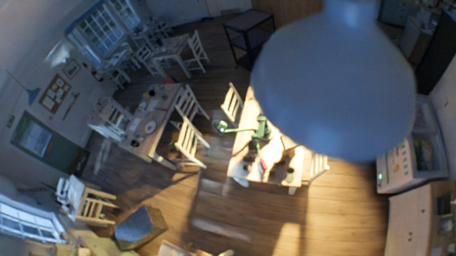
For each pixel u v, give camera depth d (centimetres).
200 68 362.4
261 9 311.5
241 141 177.1
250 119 188.0
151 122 227.4
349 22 14.5
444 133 93.8
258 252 172.8
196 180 246.4
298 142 20.8
